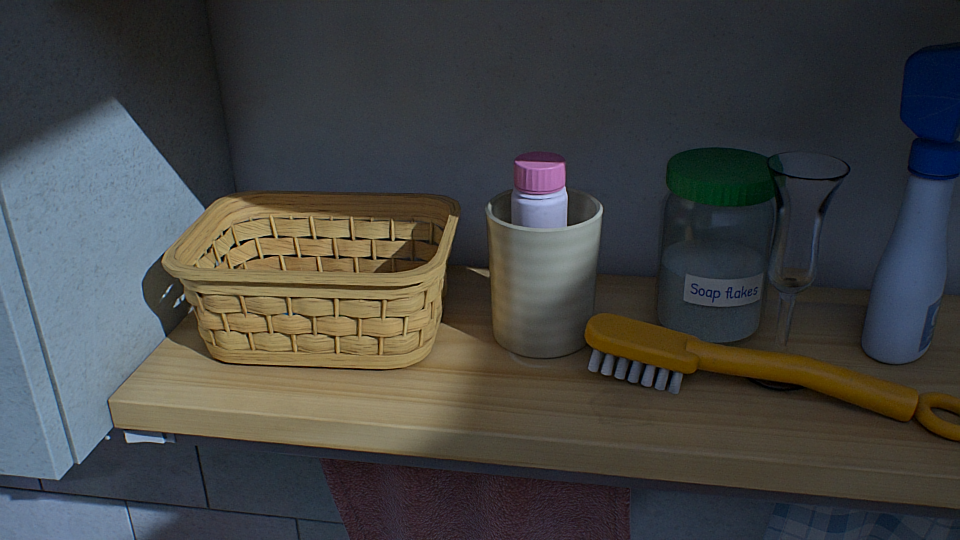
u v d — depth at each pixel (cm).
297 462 93.0
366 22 72.1
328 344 63.7
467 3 70.1
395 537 83.7
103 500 100.5
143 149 65.3
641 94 70.9
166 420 62.2
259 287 61.4
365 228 73.3
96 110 59.4
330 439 60.5
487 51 71.5
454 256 80.3
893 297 61.8
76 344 58.8
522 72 71.8
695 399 60.9
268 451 64.3
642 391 61.9
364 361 64.1
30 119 53.1
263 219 73.8
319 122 76.7
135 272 65.2
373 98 74.9
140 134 64.8
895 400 57.2
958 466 54.2
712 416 59.2
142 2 64.0
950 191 60.0
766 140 70.9
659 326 62.9
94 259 60.2
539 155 63.3
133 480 98.2
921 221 59.9
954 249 72.2
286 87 75.8
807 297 73.3
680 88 70.2
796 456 55.4
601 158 73.9
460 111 74.1
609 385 62.6
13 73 51.4
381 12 71.6
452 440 58.7
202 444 65.1
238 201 72.7
